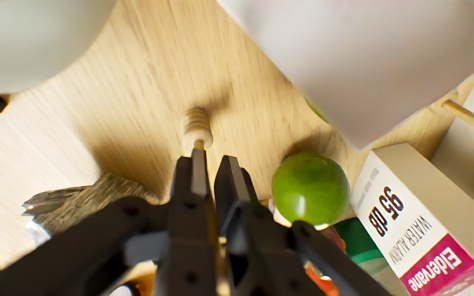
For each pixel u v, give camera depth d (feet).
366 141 0.321
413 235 0.658
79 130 0.524
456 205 0.603
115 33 0.418
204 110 0.555
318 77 0.323
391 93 0.301
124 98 0.497
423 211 0.612
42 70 0.244
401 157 0.734
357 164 0.812
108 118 0.520
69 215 0.476
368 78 0.305
